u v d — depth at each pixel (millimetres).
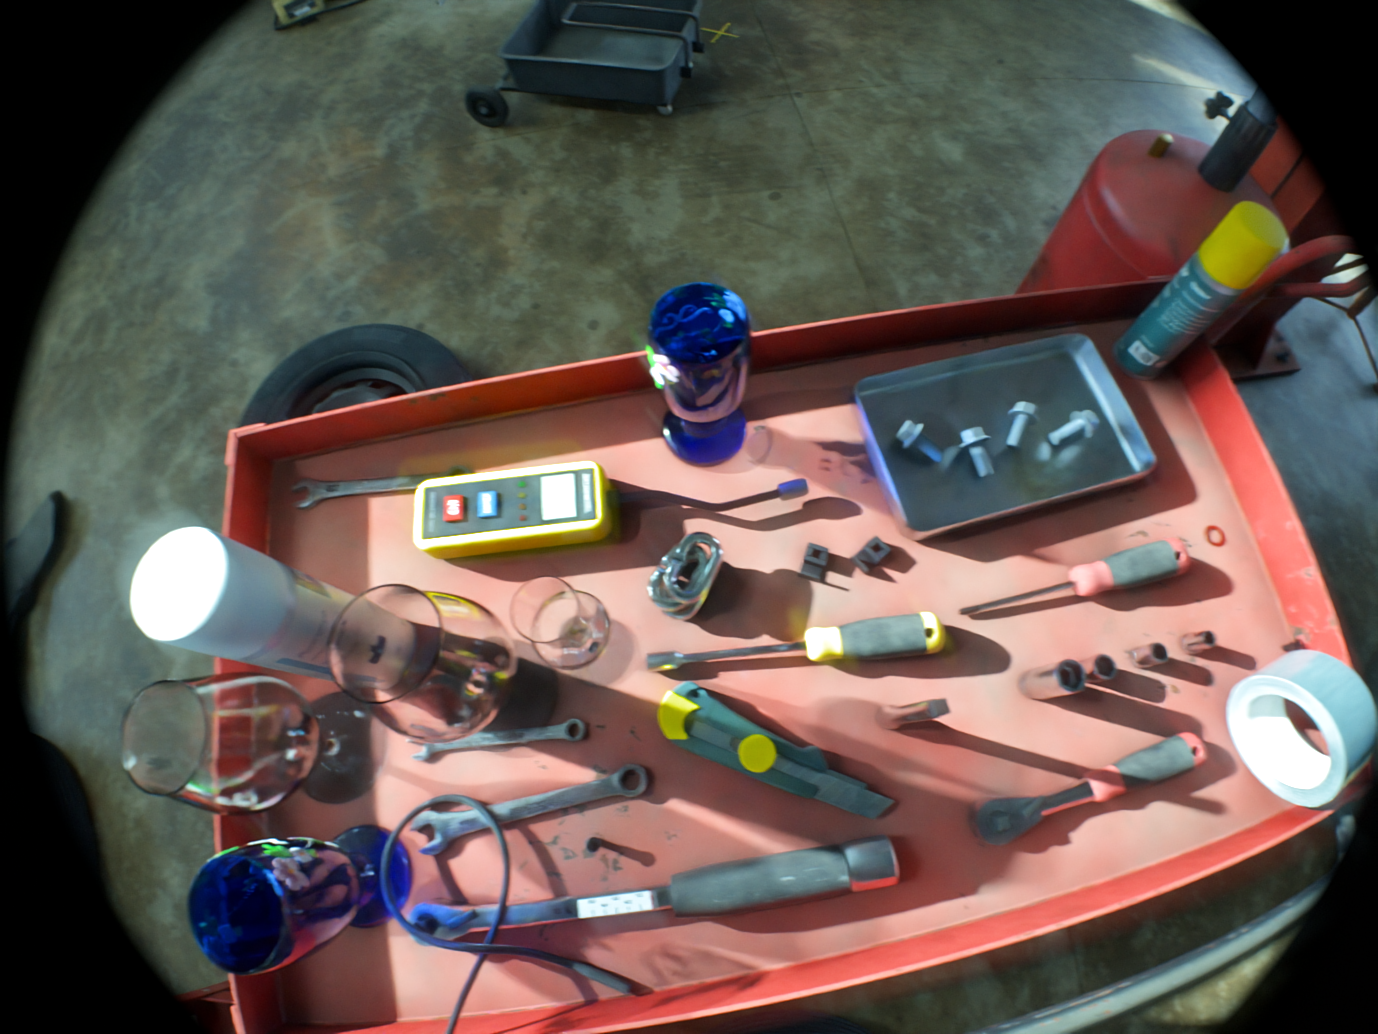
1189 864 399
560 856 438
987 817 426
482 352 1528
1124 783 426
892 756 457
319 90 1946
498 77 1910
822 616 494
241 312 1604
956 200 1675
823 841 439
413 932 387
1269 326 1384
